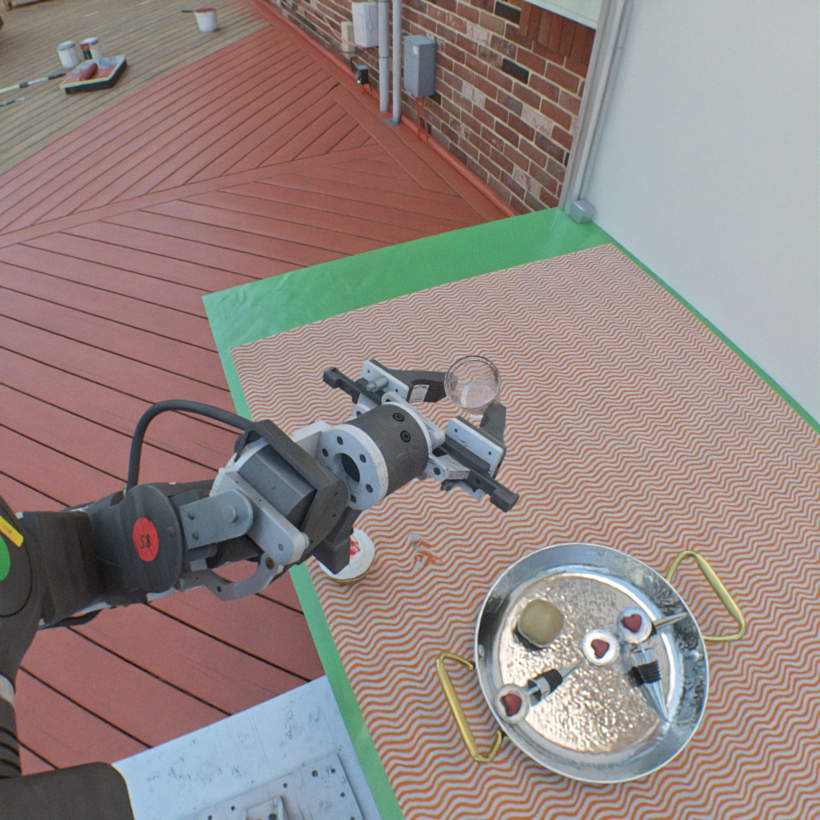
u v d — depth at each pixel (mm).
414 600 622
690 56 783
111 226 2495
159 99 3593
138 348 1948
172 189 2714
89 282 2211
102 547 352
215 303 963
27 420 1727
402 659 578
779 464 741
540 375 851
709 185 844
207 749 739
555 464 743
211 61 4132
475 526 683
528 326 924
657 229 986
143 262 2297
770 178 737
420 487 720
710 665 565
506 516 692
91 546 349
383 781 500
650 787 489
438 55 2635
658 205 963
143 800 689
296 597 1364
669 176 915
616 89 952
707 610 605
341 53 3888
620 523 683
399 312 945
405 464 338
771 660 565
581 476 730
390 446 331
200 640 1287
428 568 645
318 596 624
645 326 929
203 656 1263
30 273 2265
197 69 4009
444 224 2474
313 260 2289
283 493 278
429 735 528
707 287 921
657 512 694
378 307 954
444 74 2651
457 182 2737
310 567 647
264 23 4909
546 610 571
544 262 1045
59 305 2115
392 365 863
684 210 911
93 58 4240
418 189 2686
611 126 999
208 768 722
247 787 708
